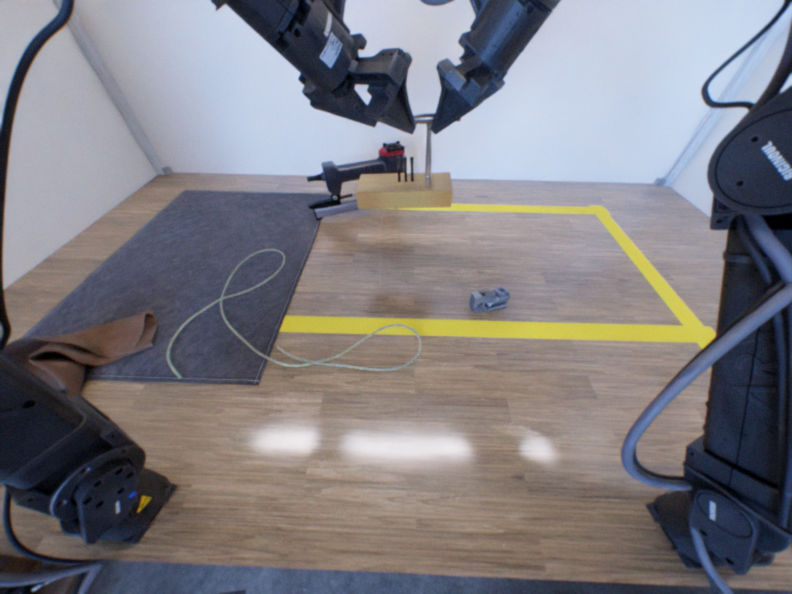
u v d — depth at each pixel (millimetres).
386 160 634
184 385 411
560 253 622
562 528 306
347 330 479
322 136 785
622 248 636
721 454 232
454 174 849
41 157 585
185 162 849
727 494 227
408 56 268
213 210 720
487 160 817
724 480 231
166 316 490
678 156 791
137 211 722
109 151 719
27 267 568
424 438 366
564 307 517
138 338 447
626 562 288
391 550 293
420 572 282
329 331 477
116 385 410
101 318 487
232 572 893
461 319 497
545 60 654
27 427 190
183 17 621
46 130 592
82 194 661
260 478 335
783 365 176
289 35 245
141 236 644
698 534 260
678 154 789
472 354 450
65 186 628
